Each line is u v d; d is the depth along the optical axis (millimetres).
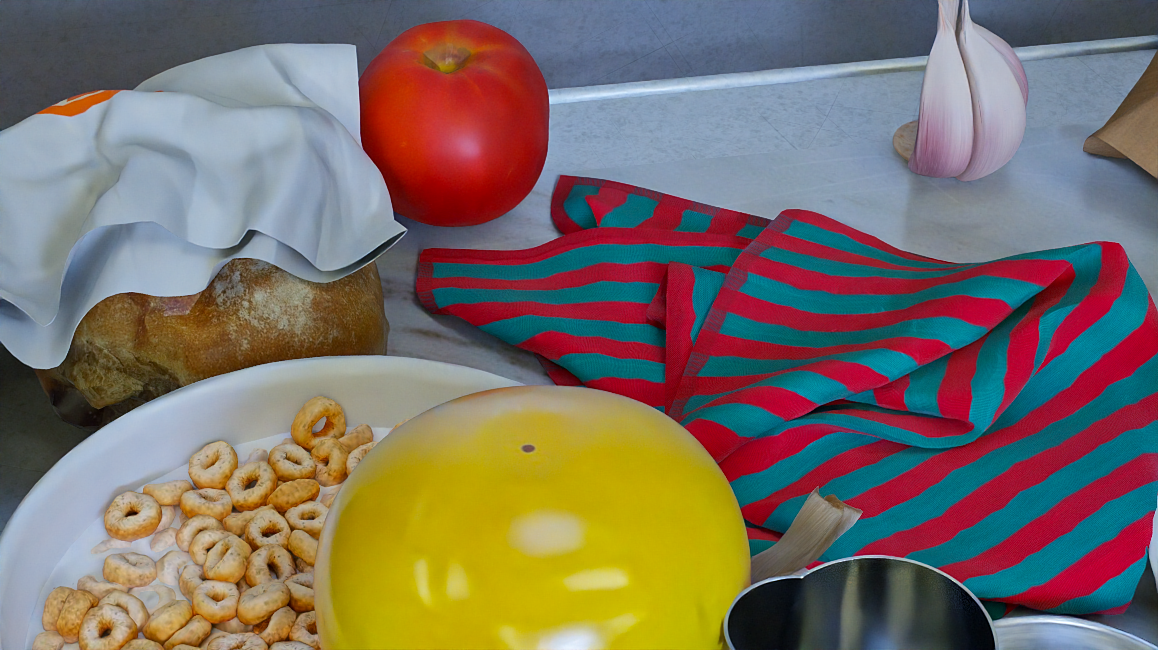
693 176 873
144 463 691
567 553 570
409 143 808
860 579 603
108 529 676
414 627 569
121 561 663
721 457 740
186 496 680
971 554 719
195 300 747
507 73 819
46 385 767
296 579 660
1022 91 861
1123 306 770
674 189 868
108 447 681
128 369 745
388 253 840
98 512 682
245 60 800
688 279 806
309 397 706
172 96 758
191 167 741
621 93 908
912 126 890
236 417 702
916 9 972
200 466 691
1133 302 773
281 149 752
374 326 767
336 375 704
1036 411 766
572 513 575
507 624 565
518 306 805
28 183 750
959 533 726
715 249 829
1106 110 908
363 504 591
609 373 778
